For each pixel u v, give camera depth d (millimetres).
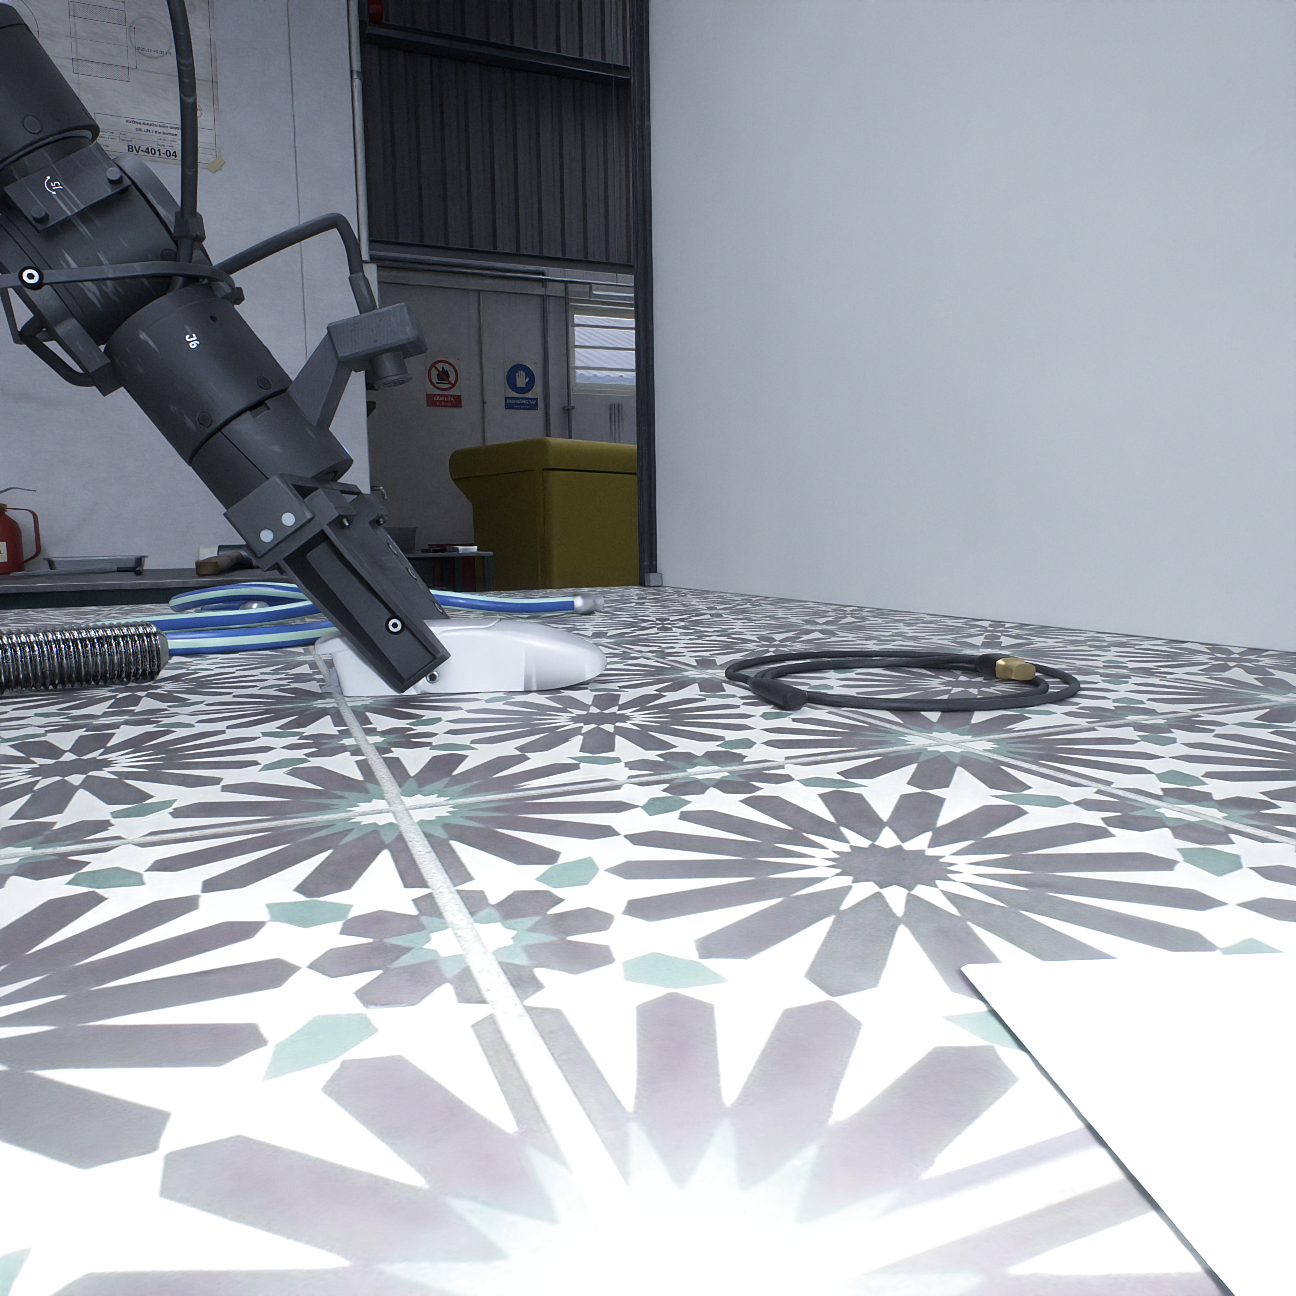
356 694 414
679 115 1151
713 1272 87
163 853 208
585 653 422
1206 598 547
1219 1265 83
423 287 5263
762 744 306
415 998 140
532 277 5427
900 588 807
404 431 5299
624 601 994
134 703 406
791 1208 95
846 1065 121
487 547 4237
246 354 397
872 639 601
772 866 193
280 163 1660
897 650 543
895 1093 114
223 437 390
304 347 1703
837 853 200
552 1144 106
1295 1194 92
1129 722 331
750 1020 132
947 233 729
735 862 196
